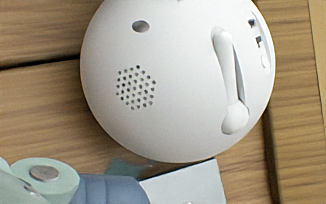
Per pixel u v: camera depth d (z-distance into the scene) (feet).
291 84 0.972
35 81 0.851
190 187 0.871
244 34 0.723
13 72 0.842
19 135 0.839
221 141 0.757
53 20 0.866
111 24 0.731
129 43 0.708
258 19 0.759
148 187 0.848
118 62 0.714
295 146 0.969
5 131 0.833
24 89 0.845
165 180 0.857
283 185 0.957
